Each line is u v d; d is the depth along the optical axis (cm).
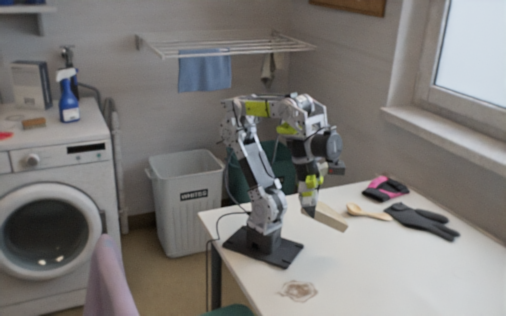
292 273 124.5
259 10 255.4
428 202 163.2
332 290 118.5
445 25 180.8
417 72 198.4
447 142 166.5
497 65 163.1
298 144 110.8
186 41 232.9
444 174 175.1
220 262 156.1
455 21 177.0
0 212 178.1
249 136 128.1
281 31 265.4
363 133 218.0
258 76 270.7
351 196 165.8
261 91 275.3
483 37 166.7
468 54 173.6
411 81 200.1
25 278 192.8
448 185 174.0
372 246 137.2
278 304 113.2
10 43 214.0
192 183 236.0
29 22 213.8
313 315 110.0
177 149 268.3
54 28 218.8
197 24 244.8
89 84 234.9
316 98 252.4
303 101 109.7
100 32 227.5
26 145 176.4
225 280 235.9
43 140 178.3
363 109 215.5
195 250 255.1
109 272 109.1
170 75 249.7
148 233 273.6
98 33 227.3
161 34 238.1
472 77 173.4
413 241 140.2
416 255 133.6
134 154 259.0
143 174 265.9
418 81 195.0
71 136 182.4
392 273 125.6
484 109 167.5
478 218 163.3
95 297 121.3
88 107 217.0
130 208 271.0
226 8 247.7
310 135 105.8
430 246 138.0
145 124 254.8
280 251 131.9
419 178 187.7
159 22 236.7
